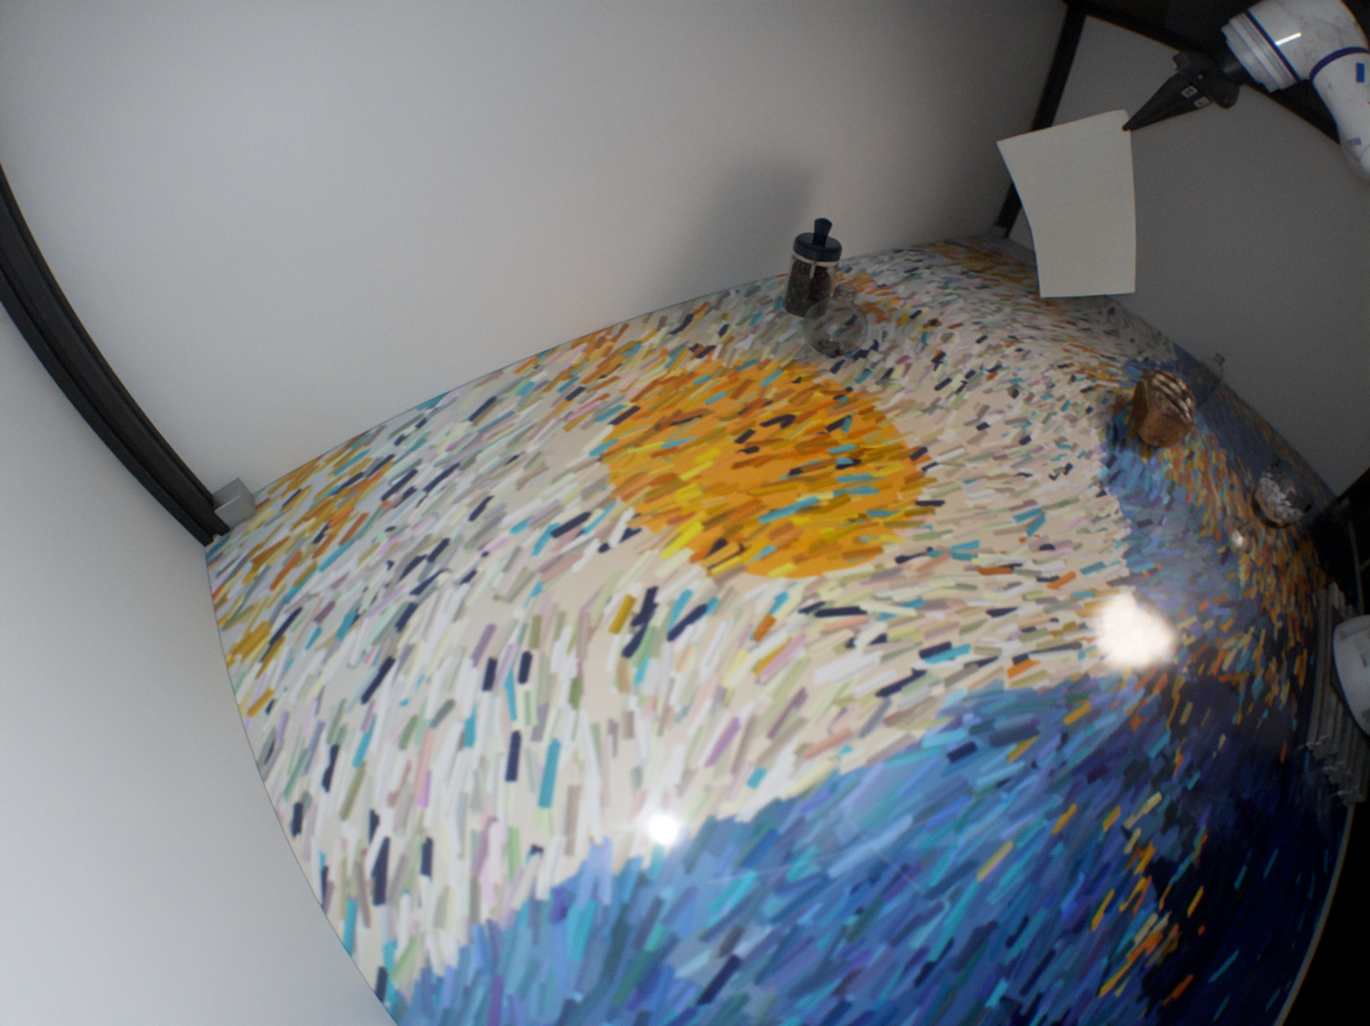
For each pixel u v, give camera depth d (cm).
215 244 28.8
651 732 37.6
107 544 25.6
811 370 64.2
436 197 40.1
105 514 26.6
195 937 14.1
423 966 25.7
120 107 13.7
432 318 50.4
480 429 55.4
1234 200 56.9
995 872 30.8
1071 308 89.9
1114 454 60.3
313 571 43.8
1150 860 29.4
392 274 43.5
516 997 25.2
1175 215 72.5
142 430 31.9
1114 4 60.7
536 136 40.8
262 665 37.8
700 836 33.2
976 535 49.8
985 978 25.6
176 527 39.3
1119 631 43.5
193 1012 10.0
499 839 32.1
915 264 90.4
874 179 74.1
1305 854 24.8
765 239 72.2
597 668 40.4
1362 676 29.5
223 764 28.0
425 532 47.1
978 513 51.6
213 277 30.7
